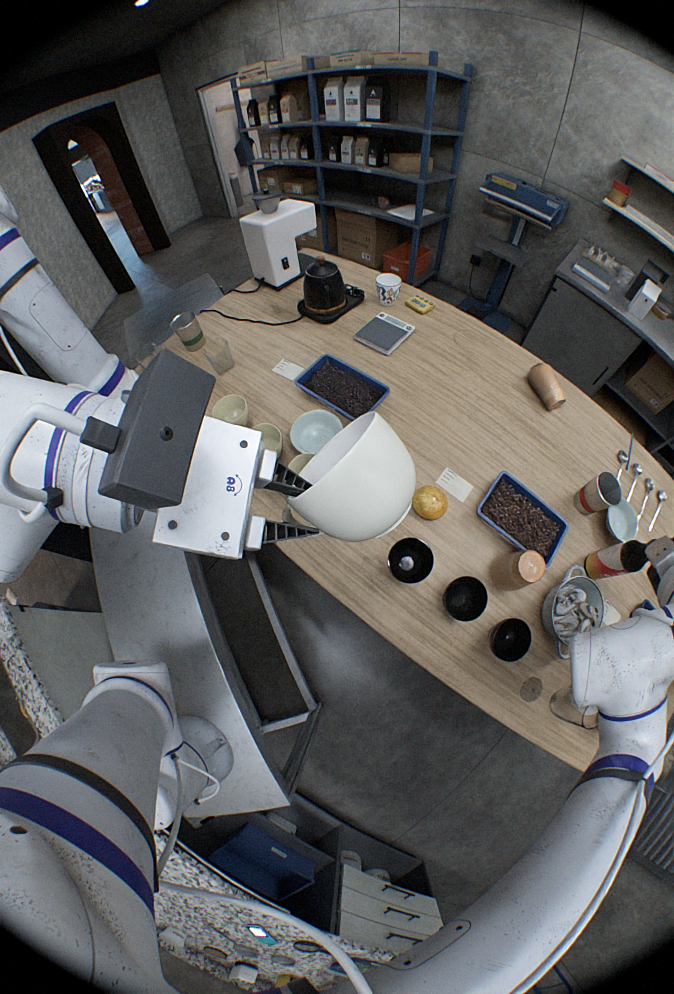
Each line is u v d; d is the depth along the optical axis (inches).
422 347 31.74
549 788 41.36
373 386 29.23
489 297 80.15
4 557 7.96
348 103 35.76
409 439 27.96
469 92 27.01
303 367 31.14
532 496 24.58
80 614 40.98
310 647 56.18
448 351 31.54
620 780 5.54
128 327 43.17
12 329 11.88
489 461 27.07
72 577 60.83
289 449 27.98
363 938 11.35
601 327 45.79
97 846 2.09
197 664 25.25
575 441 27.63
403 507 9.71
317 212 79.53
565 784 41.02
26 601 58.10
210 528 8.05
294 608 58.74
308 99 40.55
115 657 25.13
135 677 15.59
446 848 38.14
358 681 53.76
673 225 24.44
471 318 33.53
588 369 55.96
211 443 8.43
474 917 2.50
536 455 27.18
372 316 33.62
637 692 8.14
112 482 3.96
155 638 25.99
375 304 34.42
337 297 31.04
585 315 46.76
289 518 12.02
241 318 34.52
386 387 28.29
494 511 24.75
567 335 53.93
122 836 3.00
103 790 4.03
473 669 21.37
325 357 30.08
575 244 49.43
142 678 16.13
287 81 35.69
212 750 20.52
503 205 48.89
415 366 30.81
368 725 50.64
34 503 5.54
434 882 33.70
